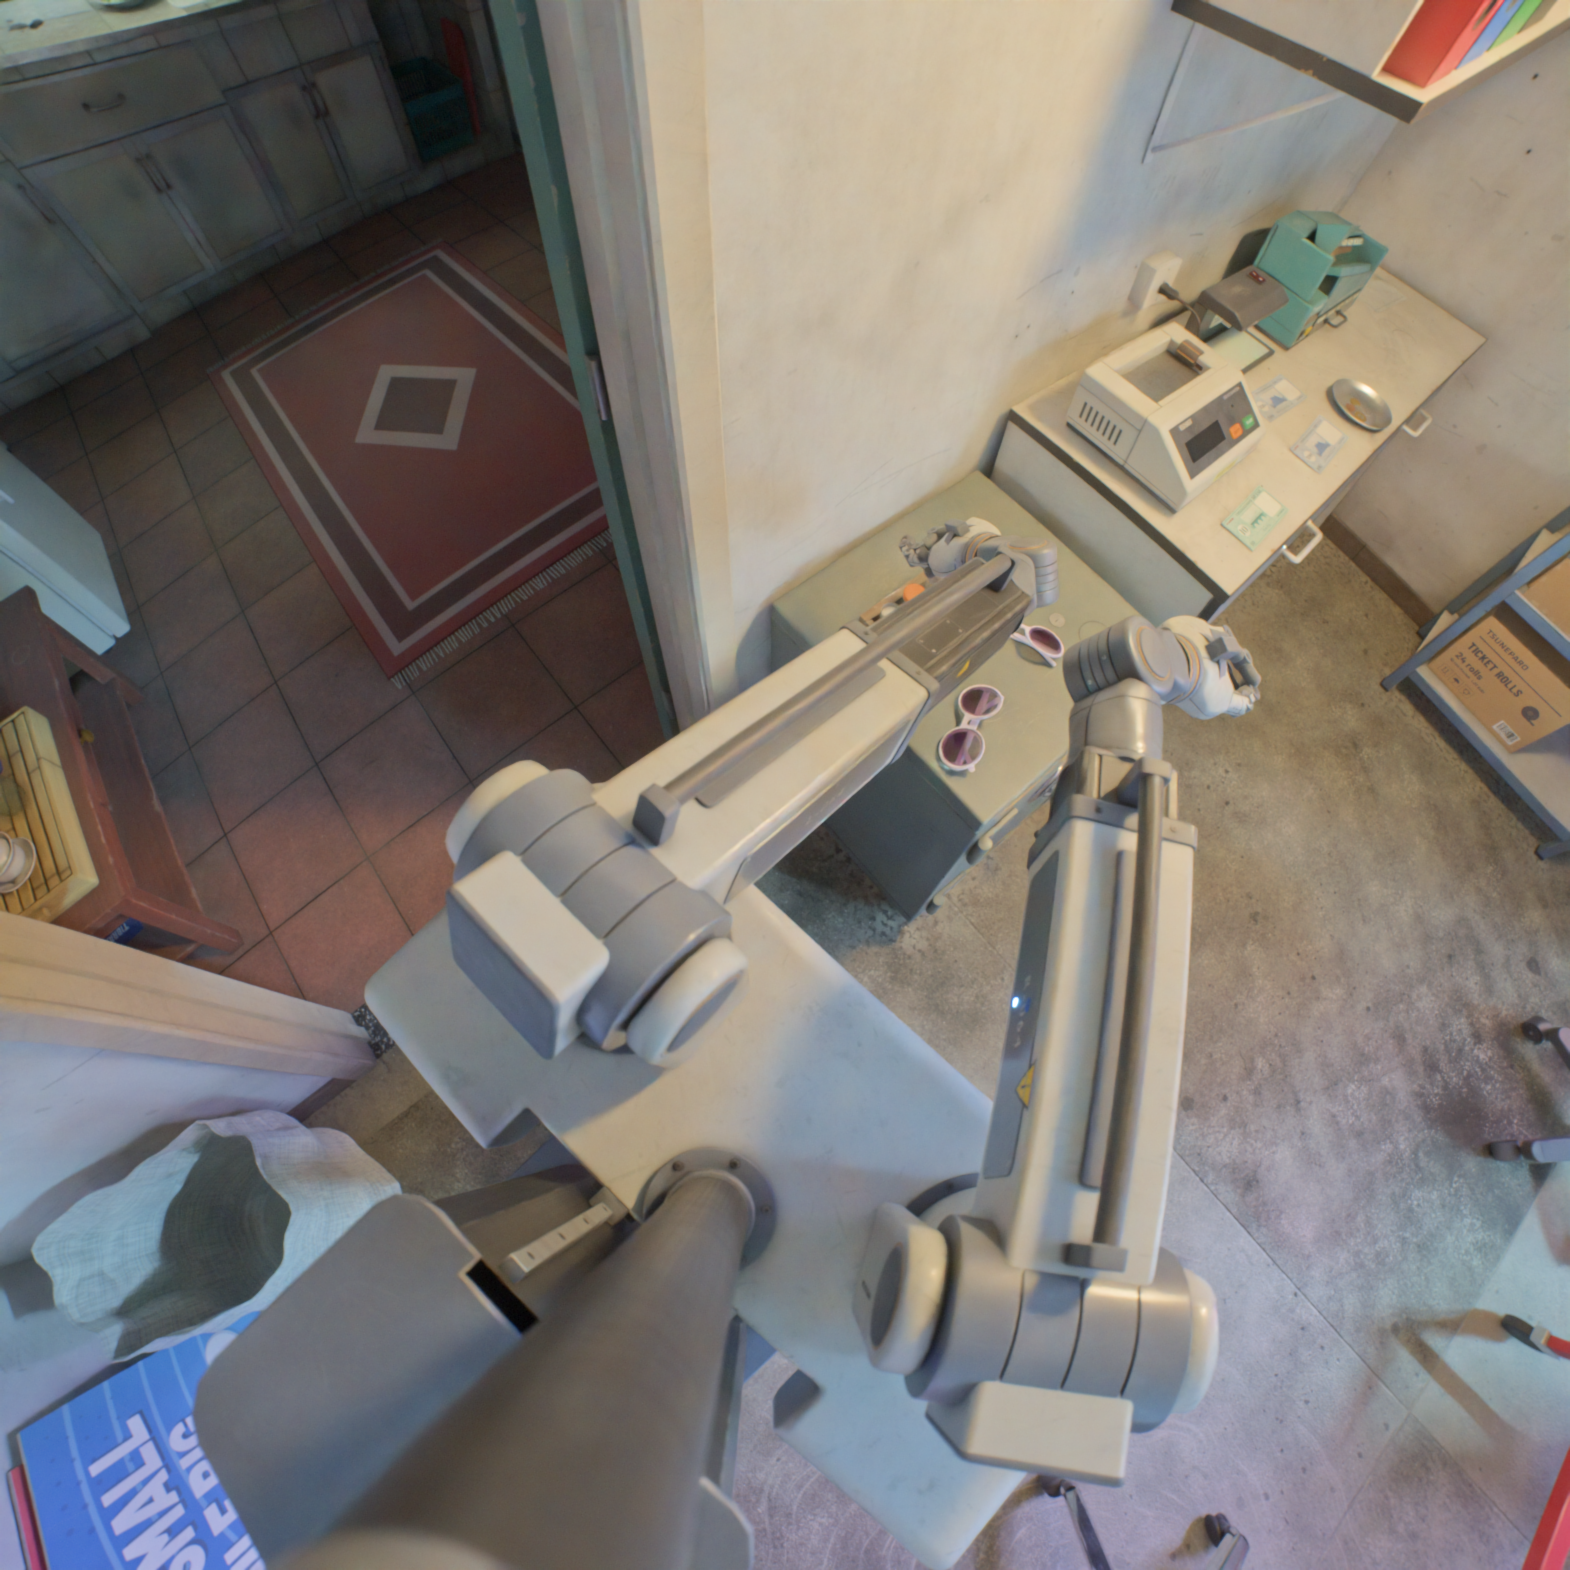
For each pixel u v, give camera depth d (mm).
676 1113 526
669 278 626
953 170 737
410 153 2655
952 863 1259
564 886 403
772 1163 514
